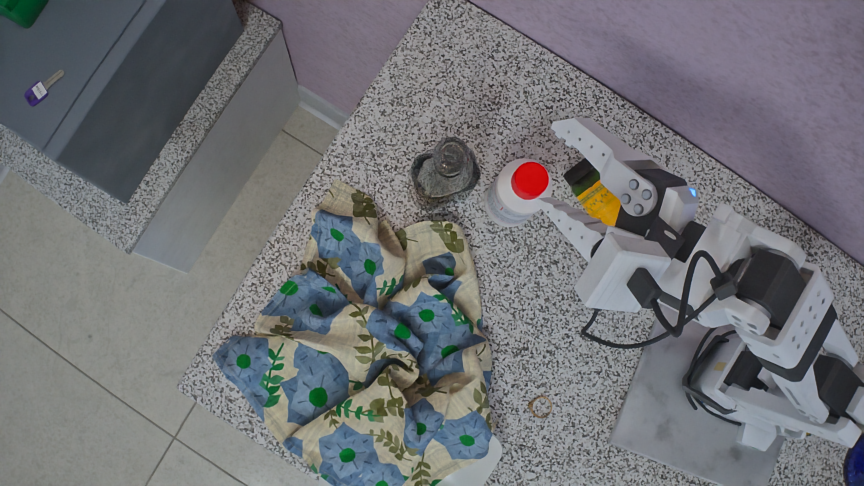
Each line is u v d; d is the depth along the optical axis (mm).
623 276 416
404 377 735
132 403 1568
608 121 805
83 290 1587
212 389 754
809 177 721
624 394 776
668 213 476
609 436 770
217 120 1249
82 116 906
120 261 1598
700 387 700
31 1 880
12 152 1193
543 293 782
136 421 1565
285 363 755
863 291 802
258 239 1620
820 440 781
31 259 1587
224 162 1411
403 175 787
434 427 709
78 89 909
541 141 798
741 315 439
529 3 748
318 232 774
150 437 1563
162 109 1116
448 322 755
